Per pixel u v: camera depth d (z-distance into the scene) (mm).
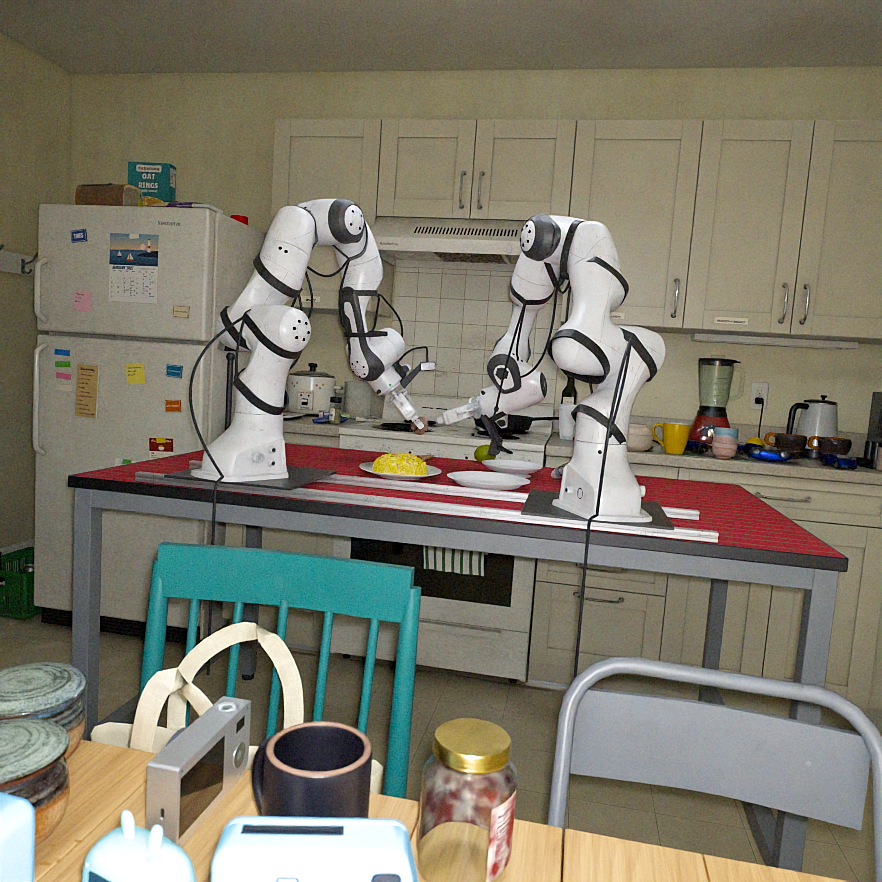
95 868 449
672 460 2486
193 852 590
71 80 3486
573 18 2610
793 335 2725
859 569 2428
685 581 2533
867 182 2579
